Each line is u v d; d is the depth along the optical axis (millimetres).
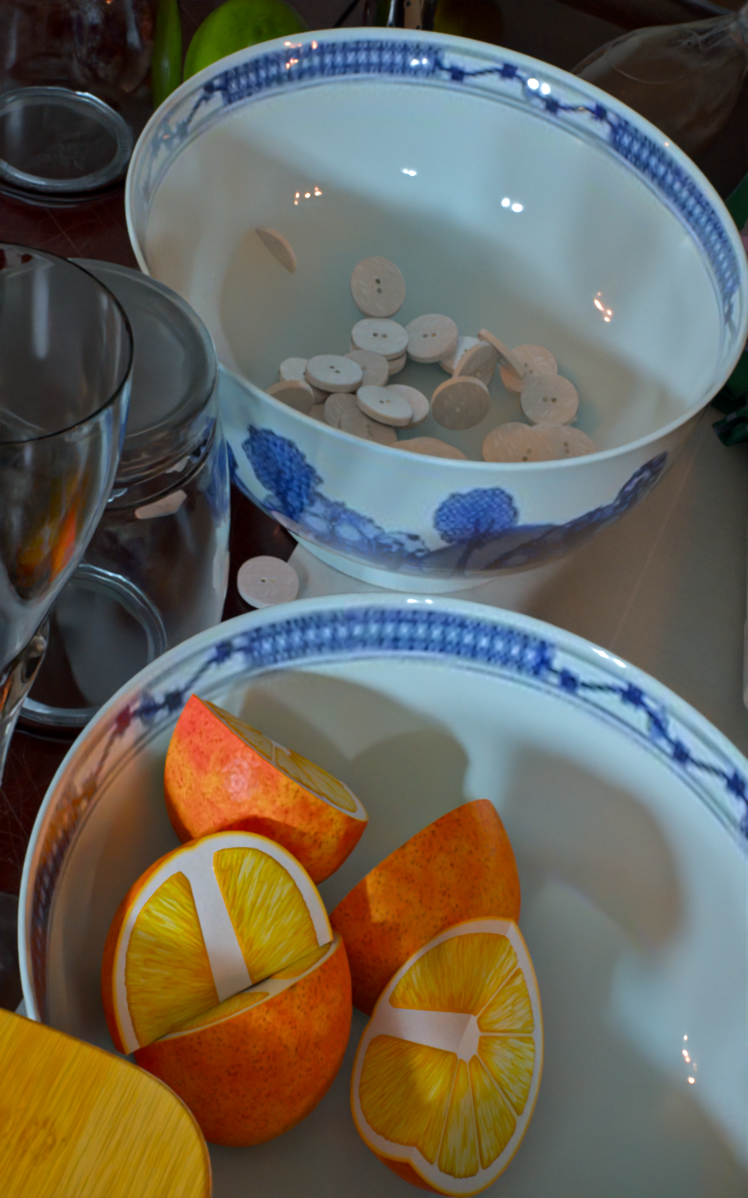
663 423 992
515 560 914
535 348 1039
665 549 1021
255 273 1042
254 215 1045
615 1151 774
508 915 786
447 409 994
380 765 826
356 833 774
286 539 991
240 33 1111
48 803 724
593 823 818
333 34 1044
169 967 726
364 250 1069
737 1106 761
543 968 816
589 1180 768
